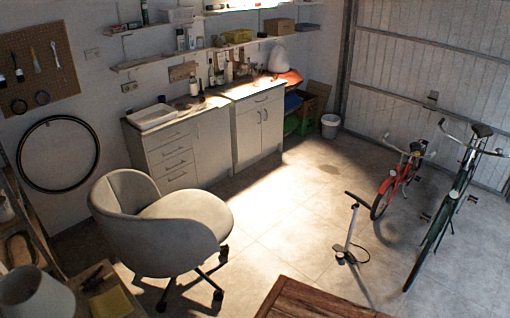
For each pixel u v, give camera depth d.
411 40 3.002
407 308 1.934
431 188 3.085
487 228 2.538
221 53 3.041
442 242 2.437
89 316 1.013
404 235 2.535
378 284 2.126
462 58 2.733
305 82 4.346
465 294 1.978
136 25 2.135
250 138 3.189
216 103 2.716
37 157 2.074
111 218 1.380
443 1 2.625
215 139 2.863
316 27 3.575
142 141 2.285
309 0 3.527
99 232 2.552
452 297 1.970
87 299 1.075
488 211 2.734
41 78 1.884
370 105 3.740
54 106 2.047
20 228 1.421
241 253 2.411
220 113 2.784
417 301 1.974
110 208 1.713
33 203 2.158
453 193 1.829
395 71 3.322
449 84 2.935
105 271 1.200
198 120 2.624
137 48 2.379
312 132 4.144
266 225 2.681
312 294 1.280
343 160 3.560
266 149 3.470
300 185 3.165
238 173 3.346
